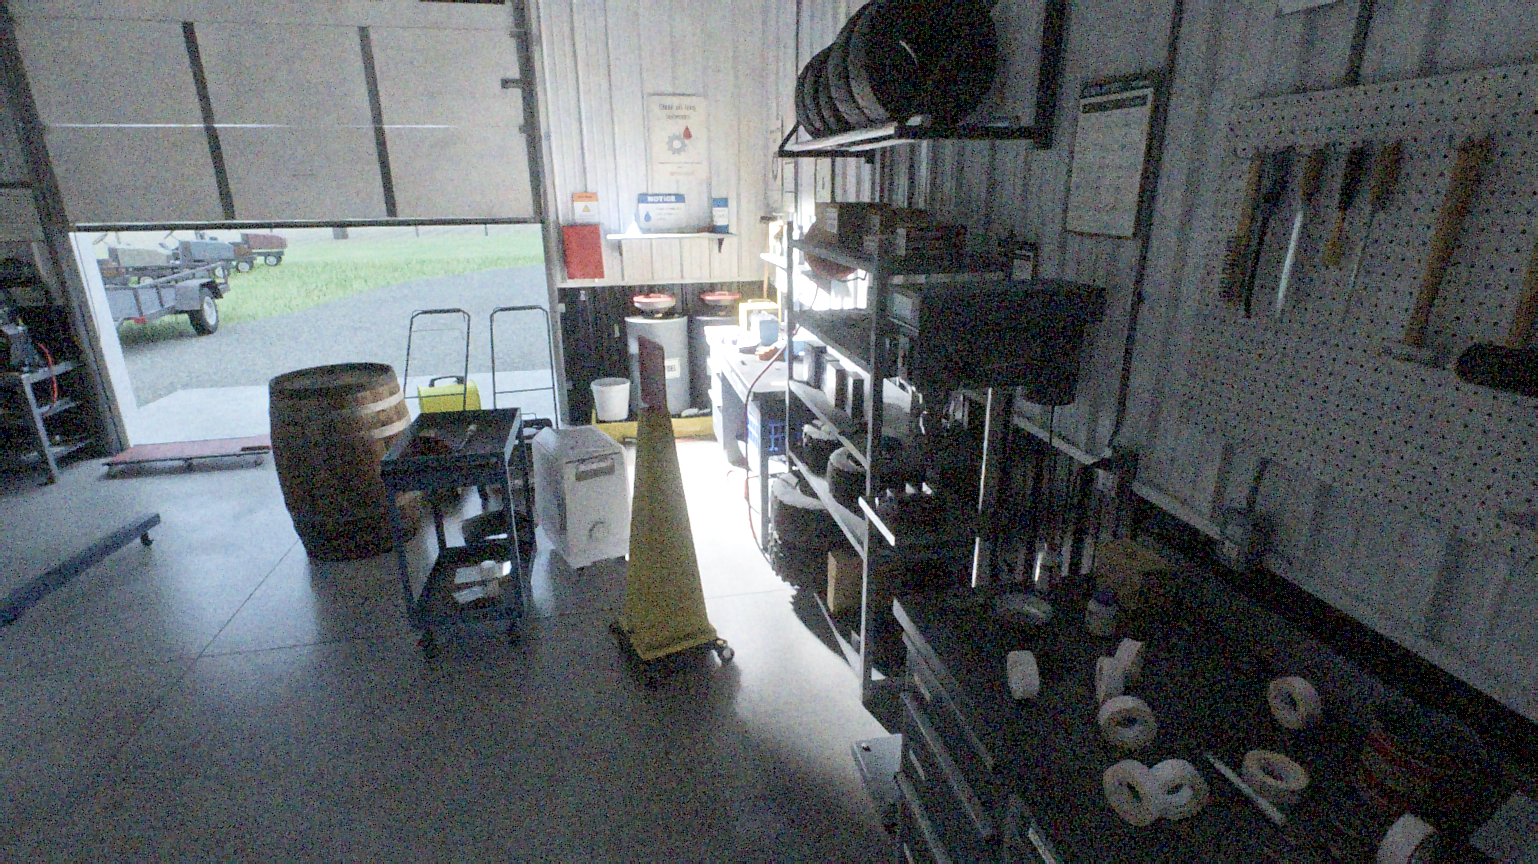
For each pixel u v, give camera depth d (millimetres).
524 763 2488
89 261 5202
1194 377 1628
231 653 3093
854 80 2313
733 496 4574
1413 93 1149
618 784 2397
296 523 3805
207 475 5023
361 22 4971
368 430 3706
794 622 3275
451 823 2255
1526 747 1099
